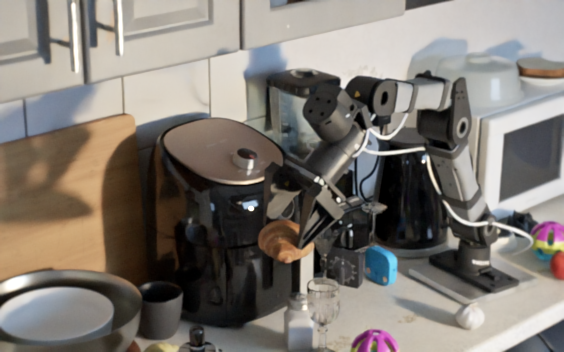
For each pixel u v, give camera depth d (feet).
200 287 6.845
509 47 9.656
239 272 6.794
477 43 9.342
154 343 6.176
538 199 8.713
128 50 5.688
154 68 5.830
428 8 8.808
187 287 6.894
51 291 6.654
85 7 5.458
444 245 8.023
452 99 6.656
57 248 6.865
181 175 6.754
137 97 7.104
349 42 8.308
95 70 5.586
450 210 7.243
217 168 6.830
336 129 5.886
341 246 7.711
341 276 7.477
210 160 6.888
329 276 7.547
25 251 6.719
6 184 6.544
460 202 7.166
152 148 6.995
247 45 6.217
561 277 7.541
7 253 6.639
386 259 7.439
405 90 6.275
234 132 7.229
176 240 6.845
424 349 6.746
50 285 6.784
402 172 7.783
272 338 6.863
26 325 6.591
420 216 7.843
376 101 6.097
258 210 6.756
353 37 8.323
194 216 6.718
